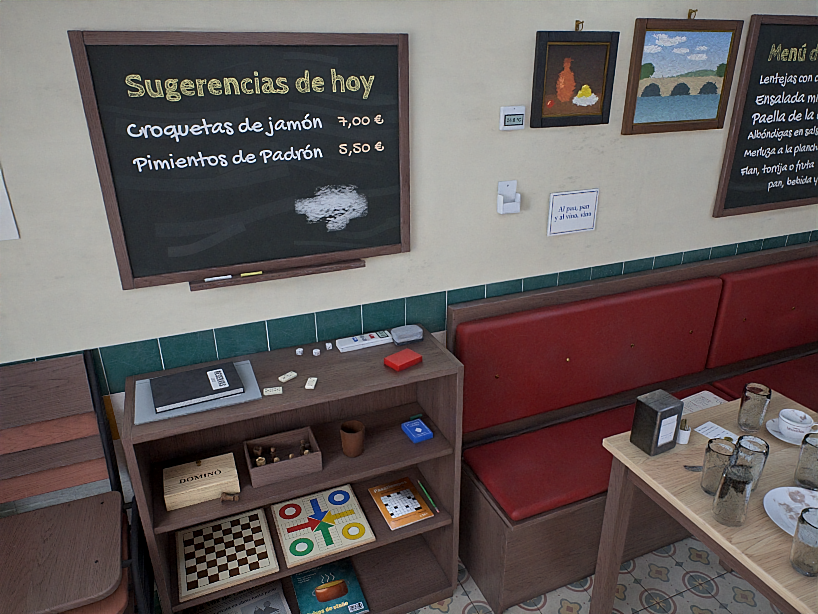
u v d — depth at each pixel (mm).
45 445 1568
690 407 2308
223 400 1513
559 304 2102
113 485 1616
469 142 1803
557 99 1849
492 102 1785
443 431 1865
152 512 1546
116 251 1497
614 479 1732
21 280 1462
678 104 2042
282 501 1982
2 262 1432
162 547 1639
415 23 1612
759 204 2381
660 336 2304
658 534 2168
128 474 1756
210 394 1507
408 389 2020
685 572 2176
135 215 1493
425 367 1680
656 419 1584
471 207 1888
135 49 1366
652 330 2274
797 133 2321
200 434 1776
